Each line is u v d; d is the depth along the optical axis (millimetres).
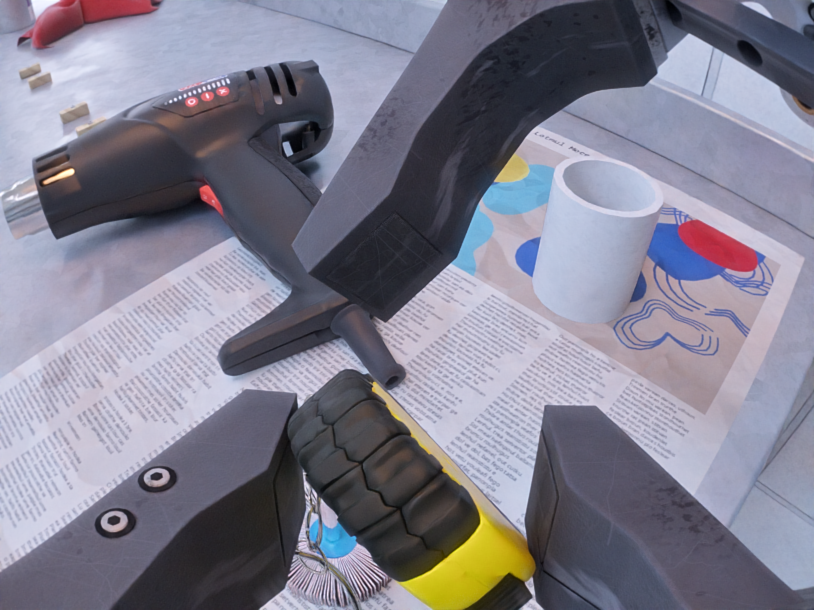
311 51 612
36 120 506
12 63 659
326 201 109
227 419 88
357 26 648
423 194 109
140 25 730
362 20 637
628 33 100
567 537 77
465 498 71
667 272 352
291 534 91
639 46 104
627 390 283
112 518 64
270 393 95
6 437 244
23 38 720
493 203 398
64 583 54
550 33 104
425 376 287
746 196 422
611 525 69
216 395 273
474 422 268
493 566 71
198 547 69
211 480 74
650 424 268
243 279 334
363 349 277
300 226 308
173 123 337
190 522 67
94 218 339
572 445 84
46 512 218
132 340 296
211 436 83
